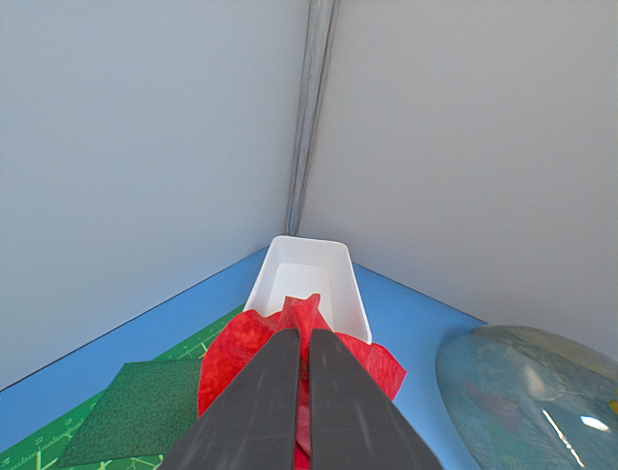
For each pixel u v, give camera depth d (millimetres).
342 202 274
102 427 116
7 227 99
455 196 191
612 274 158
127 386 134
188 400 131
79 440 110
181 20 106
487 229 191
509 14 120
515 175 158
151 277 186
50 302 132
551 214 159
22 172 93
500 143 153
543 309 202
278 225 334
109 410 122
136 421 120
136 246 157
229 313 213
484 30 128
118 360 164
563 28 113
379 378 144
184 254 203
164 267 192
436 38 142
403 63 159
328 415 56
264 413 56
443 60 146
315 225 335
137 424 118
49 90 86
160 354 171
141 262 169
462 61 141
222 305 224
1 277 107
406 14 144
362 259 315
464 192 185
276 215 309
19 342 131
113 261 150
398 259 274
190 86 126
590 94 119
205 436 50
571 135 132
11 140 86
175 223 174
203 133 149
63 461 103
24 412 131
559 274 178
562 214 155
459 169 177
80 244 127
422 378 181
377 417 56
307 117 214
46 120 90
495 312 235
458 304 258
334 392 64
